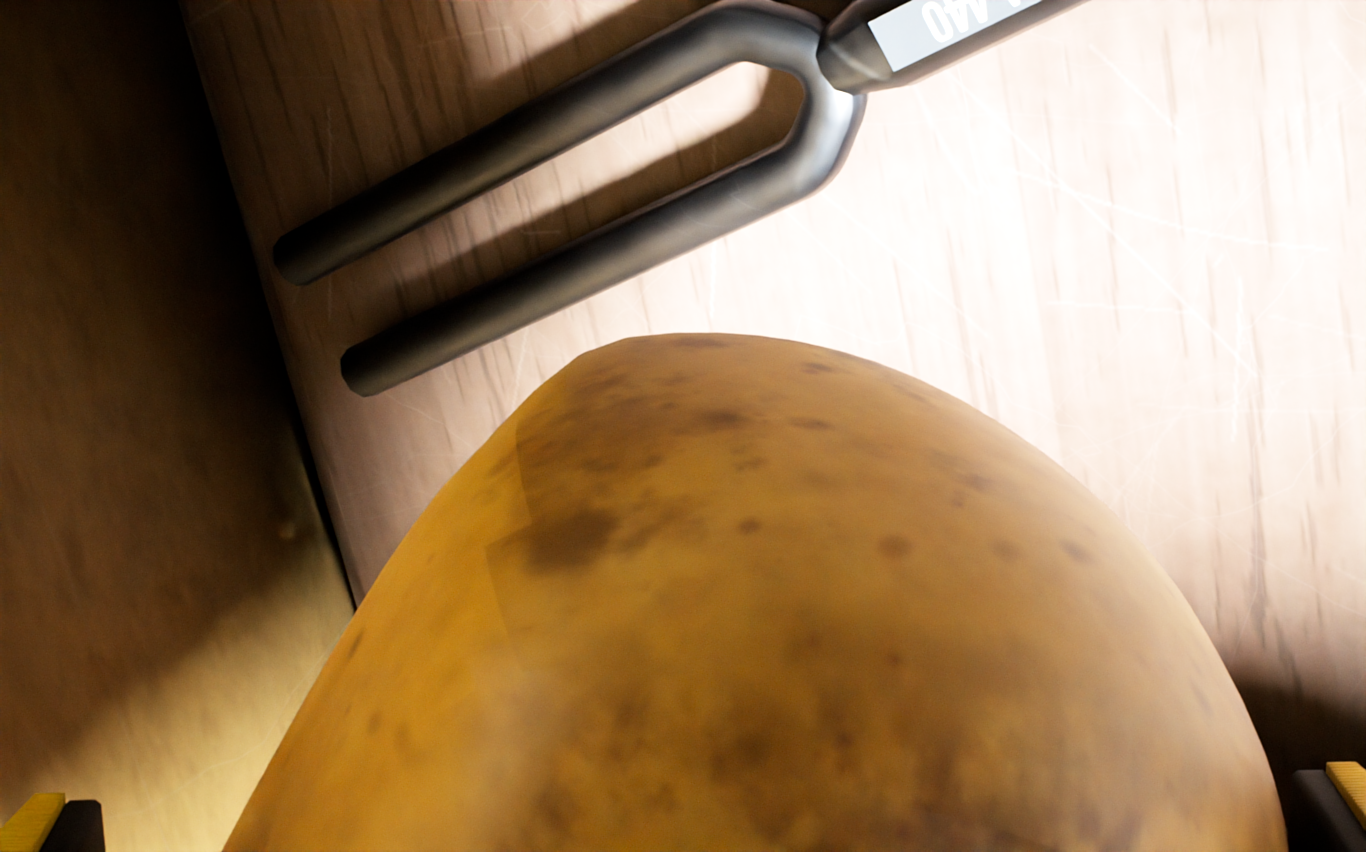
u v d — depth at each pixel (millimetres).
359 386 262
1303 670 227
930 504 113
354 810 109
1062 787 105
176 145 269
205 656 275
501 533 113
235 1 254
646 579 107
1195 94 207
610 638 105
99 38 258
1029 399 228
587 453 117
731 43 217
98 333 259
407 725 109
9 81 247
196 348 273
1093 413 226
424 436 269
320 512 293
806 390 123
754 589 106
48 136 252
